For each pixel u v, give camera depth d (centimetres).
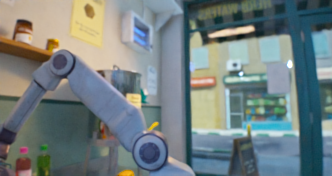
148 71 204.9
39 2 100.0
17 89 87.7
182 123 216.9
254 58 1216.6
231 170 255.7
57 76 47.6
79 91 45.5
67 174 107.3
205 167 410.0
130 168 135.4
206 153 493.7
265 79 1163.6
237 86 1244.3
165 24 242.1
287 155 486.6
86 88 45.5
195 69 1381.0
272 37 1184.0
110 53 152.0
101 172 124.4
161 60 237.1
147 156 40.5
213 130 1227.9
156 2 204.8
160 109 225.7
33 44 96.4
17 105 46.4
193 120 1344.4
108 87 45.4
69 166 109.2
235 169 263.5
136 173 124.4
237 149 260.6
